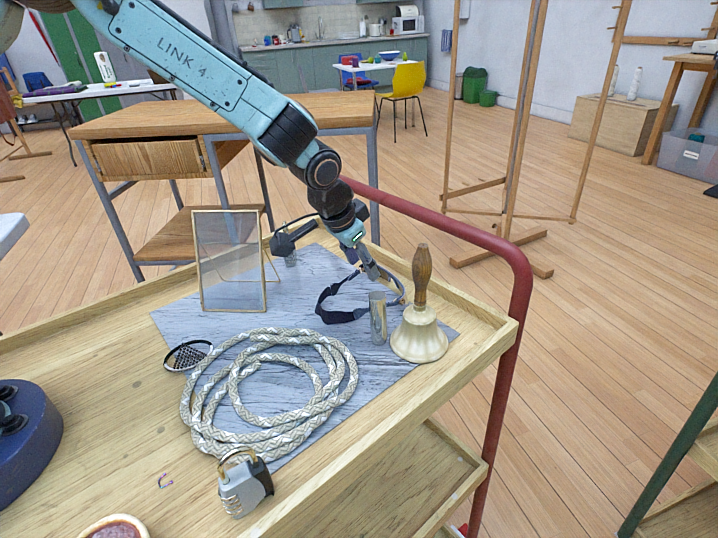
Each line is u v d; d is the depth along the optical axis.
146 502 0.392
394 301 0.638
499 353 0.543
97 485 0.409
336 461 0.391
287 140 0.370
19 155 4.709
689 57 2.882
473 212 2.291
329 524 0.689
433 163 3.783
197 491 0.398
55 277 2.390
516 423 1.391
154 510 0.385
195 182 3.692
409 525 0.681
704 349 1.632
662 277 2.063
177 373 0.535
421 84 4.312
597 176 3.283
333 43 6.374
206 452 0.418
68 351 0.583
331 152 0.416
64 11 0.314
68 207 3.335
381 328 0.536
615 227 2.538
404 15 6.752
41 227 3.020
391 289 0.670
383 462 0.779
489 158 3.818
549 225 2.609
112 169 1.390
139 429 0.463
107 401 0.501
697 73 3.346
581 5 4.213
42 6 0.292
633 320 1.801
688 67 2.981
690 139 3.202
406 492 0.728
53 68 5.829
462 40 6.286
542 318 1.845
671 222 2.554
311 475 0.406
